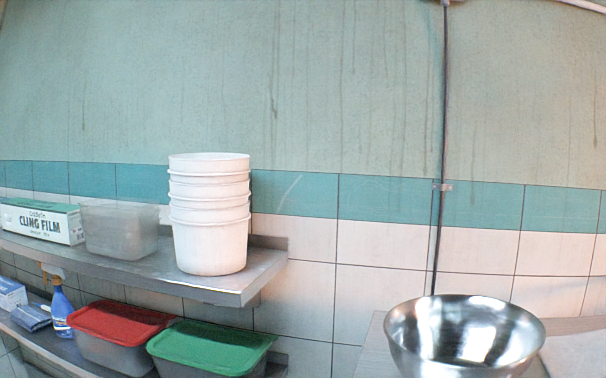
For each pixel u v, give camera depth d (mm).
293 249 987
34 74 1138
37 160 1171
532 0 776
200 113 1000
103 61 1055
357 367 641
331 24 896
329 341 998
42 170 1168
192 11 971
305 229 974
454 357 647
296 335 1017
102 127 1080
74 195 1139
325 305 987
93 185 1114
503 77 823
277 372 993
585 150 794
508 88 823
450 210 889
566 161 810
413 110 881
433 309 673
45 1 1100
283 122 953
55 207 945
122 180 1083
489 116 842
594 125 780
